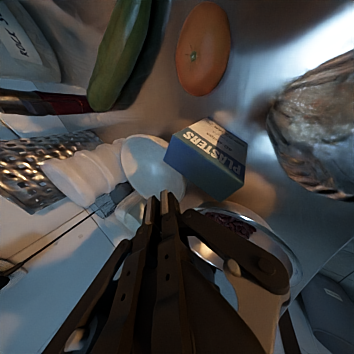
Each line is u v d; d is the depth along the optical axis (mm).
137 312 59
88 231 443
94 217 454
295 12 99
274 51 109
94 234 463
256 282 53
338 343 1069
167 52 143
